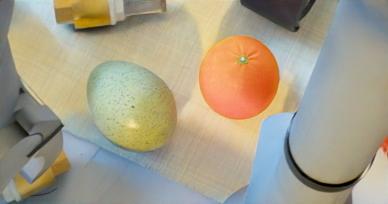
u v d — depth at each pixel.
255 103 0.724
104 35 0.787
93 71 0.732
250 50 0.721
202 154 0.751
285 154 0.519
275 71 0.728
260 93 0.720
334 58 0.403
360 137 0.446
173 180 0.742
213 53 0.727
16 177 0.699
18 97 0.582
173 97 0.727
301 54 0.785
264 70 0.718
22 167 0.611
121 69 0.718
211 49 0.734
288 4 0.741
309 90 0.453
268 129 0.630
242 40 0.727
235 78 0.713
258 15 0.798
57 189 0.738
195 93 0.770
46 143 0.612
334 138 0.454
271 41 0.789
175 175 0.744
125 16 0.794
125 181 0.742
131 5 0.790
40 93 0.766
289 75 0.778
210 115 0.763
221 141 0.755
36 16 0.792
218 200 0.737
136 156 0.749
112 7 0.757
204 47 0.785
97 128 0.757
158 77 0.725
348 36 0.376
